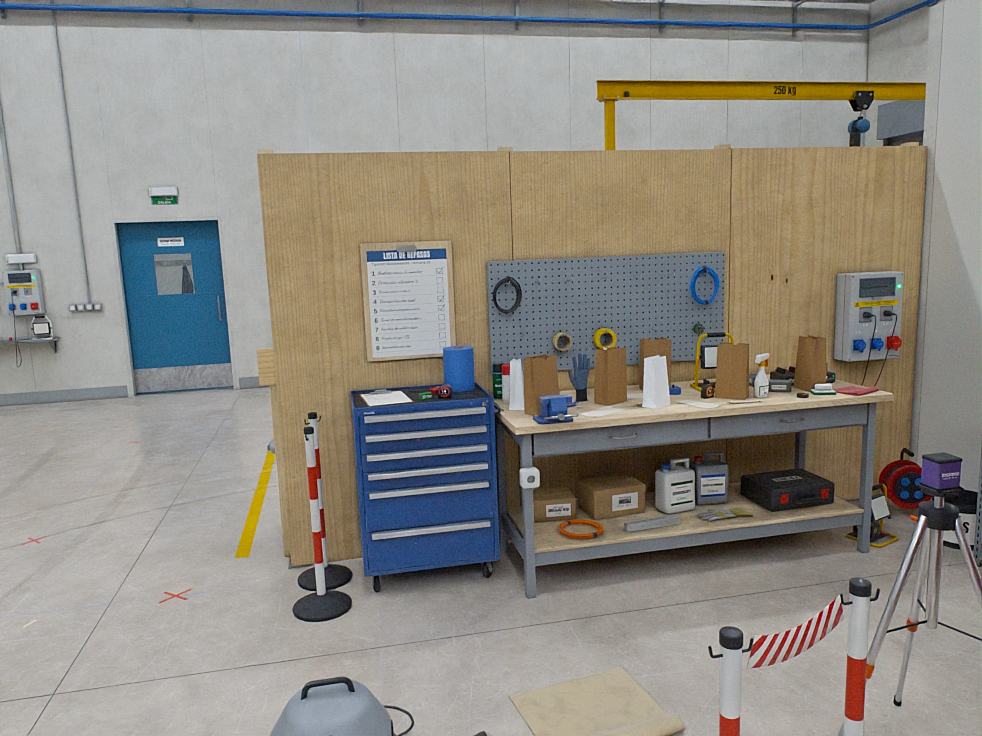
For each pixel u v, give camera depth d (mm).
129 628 3443
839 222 4384
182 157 8934
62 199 8734
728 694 1524
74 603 3716
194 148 8947
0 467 6254
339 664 3077
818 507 3967
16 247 8711
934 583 2222
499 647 3161
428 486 3598
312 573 3838
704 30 10040
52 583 3957
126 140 8780
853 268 4450
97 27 8540
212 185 9051
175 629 3418
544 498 3917
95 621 3523
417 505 3605
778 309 4387
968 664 2910
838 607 1707
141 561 4201
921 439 4650
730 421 3663
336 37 9089
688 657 3032
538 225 4009
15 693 2957
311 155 3713
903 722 2582
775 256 4330
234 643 3275
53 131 8608
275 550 4285
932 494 2163
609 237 4102
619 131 10007
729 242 4257
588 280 4092
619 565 3915
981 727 2541
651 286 4174
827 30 10409
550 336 4095
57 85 8545
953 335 4353
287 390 3864
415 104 9403
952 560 3826
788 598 3492
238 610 3578
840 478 4657
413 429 3544
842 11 10412
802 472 4178
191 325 9357
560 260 4041
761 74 10304
